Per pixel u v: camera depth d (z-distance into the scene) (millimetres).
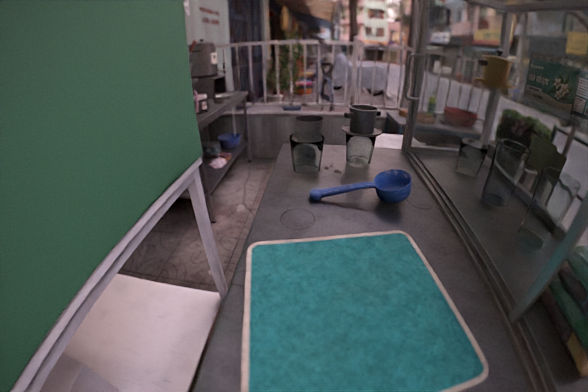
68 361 442
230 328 259
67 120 255
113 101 337
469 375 193
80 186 291
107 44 296
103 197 338
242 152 2785
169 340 808
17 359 161
